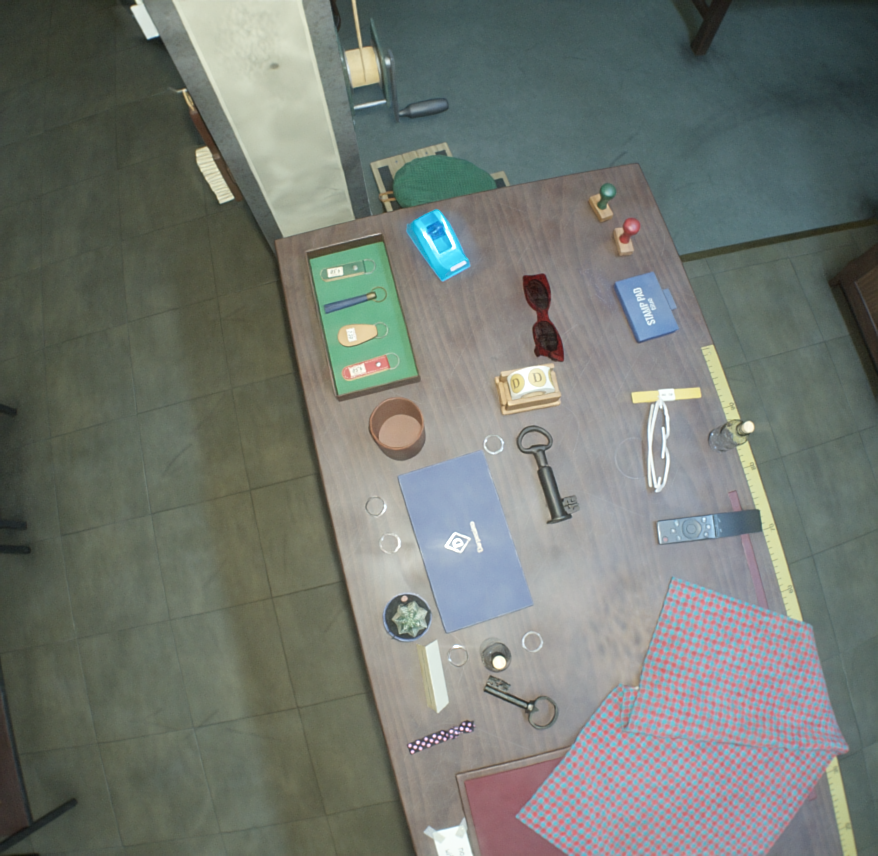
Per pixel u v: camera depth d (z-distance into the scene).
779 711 0.778
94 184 2.050
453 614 0.780
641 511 0.855
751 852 0.729
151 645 1.670
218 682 1.647
